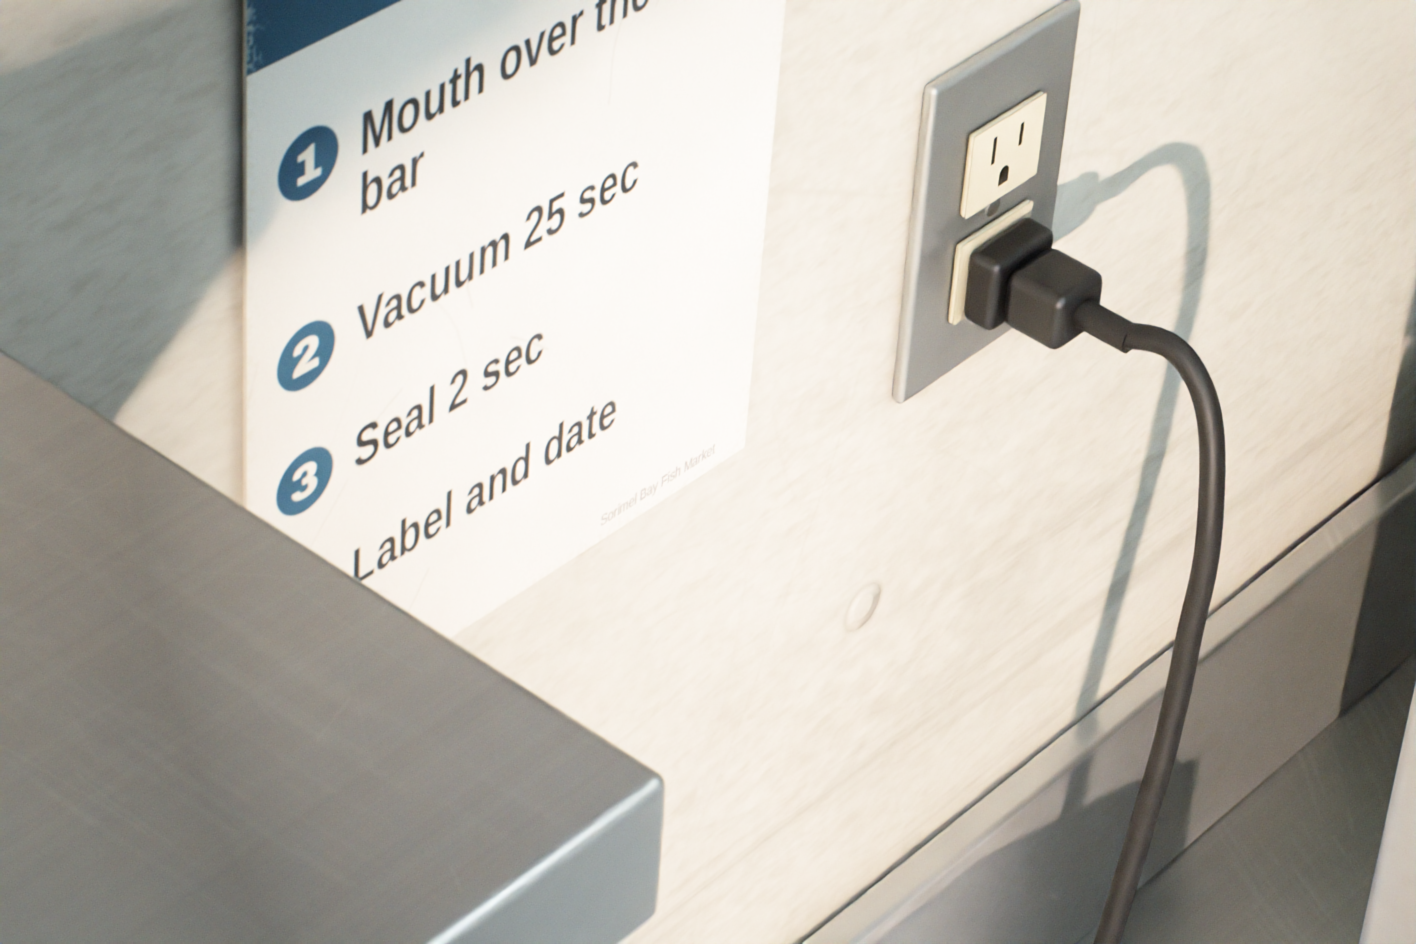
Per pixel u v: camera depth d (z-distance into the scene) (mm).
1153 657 1486
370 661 723
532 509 1090
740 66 1074
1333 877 1548
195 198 923
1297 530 1542
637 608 1168
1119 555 1421
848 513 1245
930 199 1187
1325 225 1436
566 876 695
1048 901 1468
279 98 925
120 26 876
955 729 1377
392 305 996
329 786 697
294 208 947
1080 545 1391
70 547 737
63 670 711
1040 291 1208
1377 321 1513
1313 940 1520
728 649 1222
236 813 690
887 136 1161
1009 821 1408
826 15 1105
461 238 1007
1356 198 1447
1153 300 1350
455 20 965
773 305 1152
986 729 1397
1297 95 1369
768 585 1225
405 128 968
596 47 1017
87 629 720
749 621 1225
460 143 989
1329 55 1375
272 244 947
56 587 728
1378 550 1575
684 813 1247
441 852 688
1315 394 1497
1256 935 1519
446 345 1023
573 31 1006
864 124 1148
